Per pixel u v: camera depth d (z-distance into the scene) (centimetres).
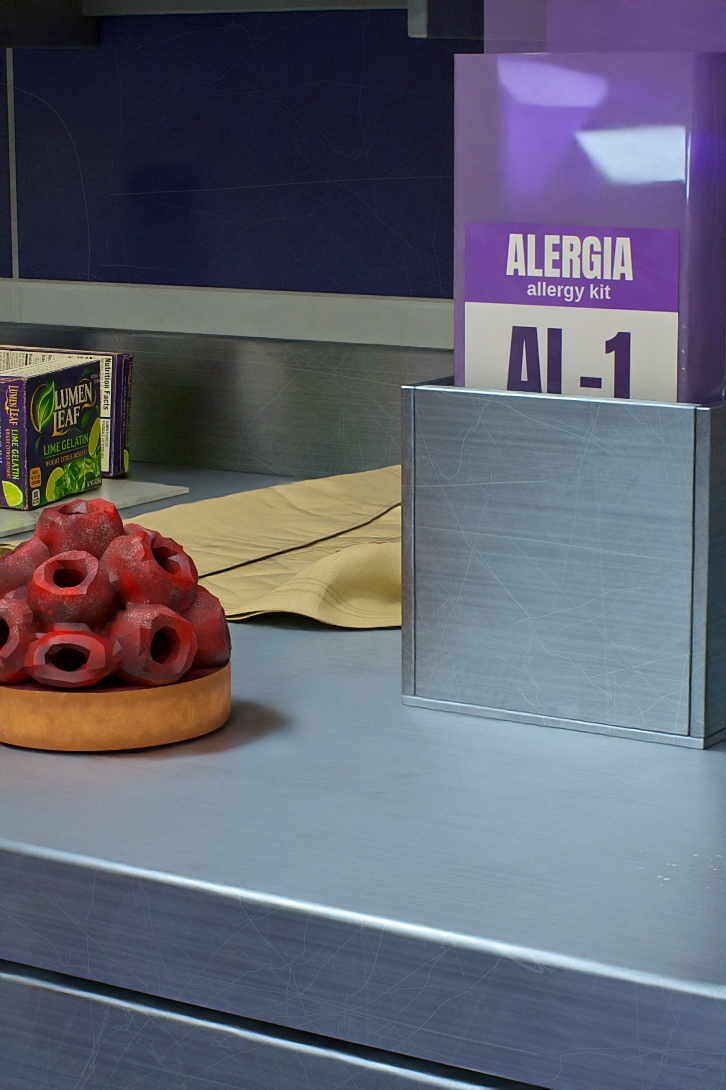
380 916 69.9
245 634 105.3
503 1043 68.0
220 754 86.7
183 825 78.4
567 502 88.1
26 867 76.4
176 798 81.4
